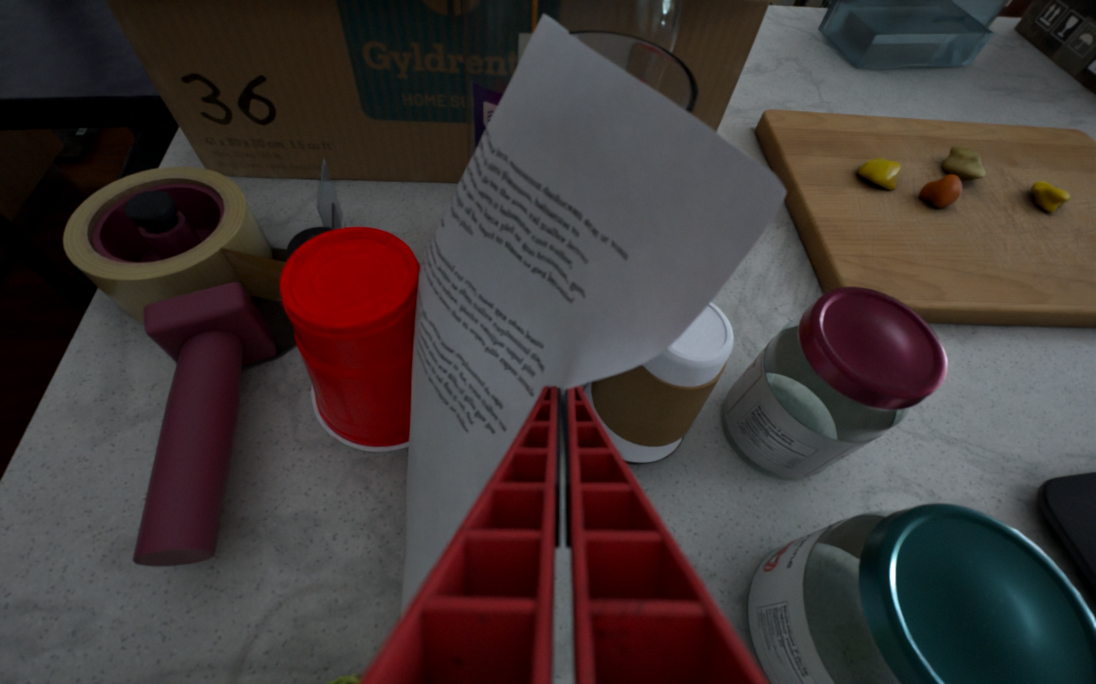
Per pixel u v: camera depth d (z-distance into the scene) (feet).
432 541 0.654
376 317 0.726
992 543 0.617
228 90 1.164
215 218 1.169
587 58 0.398
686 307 0.391
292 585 0.838
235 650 0.782
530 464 0.347
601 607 0.205
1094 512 0.968
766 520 0.965
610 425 0.900
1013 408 1.157
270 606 0.819
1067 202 1.500
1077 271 1.332
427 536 0.666
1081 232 1.425
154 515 0.742
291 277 0.763
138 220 0.977
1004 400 1.168
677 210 0.379
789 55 2.019
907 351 0.773
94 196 1.046
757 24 1.112
